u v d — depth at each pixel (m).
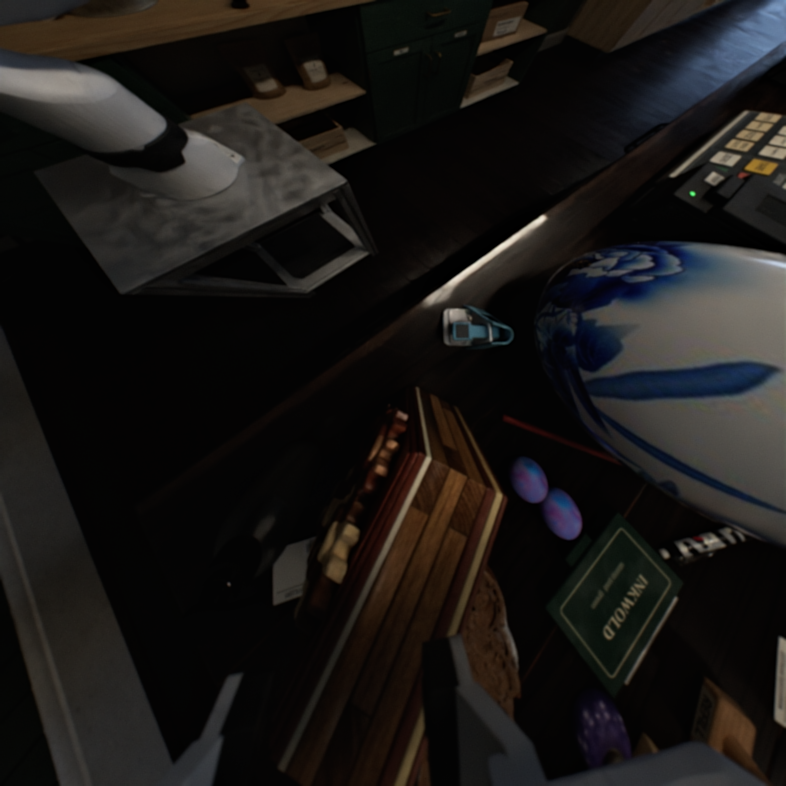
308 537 0.224
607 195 0.446
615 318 0.172
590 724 0.183
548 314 0.219
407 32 0.983
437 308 0.329
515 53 1.805
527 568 0.225
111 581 0.730
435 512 0.144
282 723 0.110
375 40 0.933
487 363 0.302
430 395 0.275
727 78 2.435
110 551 0.756
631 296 0.174
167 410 0.923
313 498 0.236
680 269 0.173
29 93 0.241
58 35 0.545
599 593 0.210
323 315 1.121
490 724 0.070
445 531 0.141
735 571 0.235
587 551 0.222
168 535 0.218
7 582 0.631
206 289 0.518
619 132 1.907
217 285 0.523
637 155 0.503
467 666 0.083
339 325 1.106
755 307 0.134
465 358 0.303
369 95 1.167
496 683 0.187
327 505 0.202
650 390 0.145
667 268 0.178
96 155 0.326
